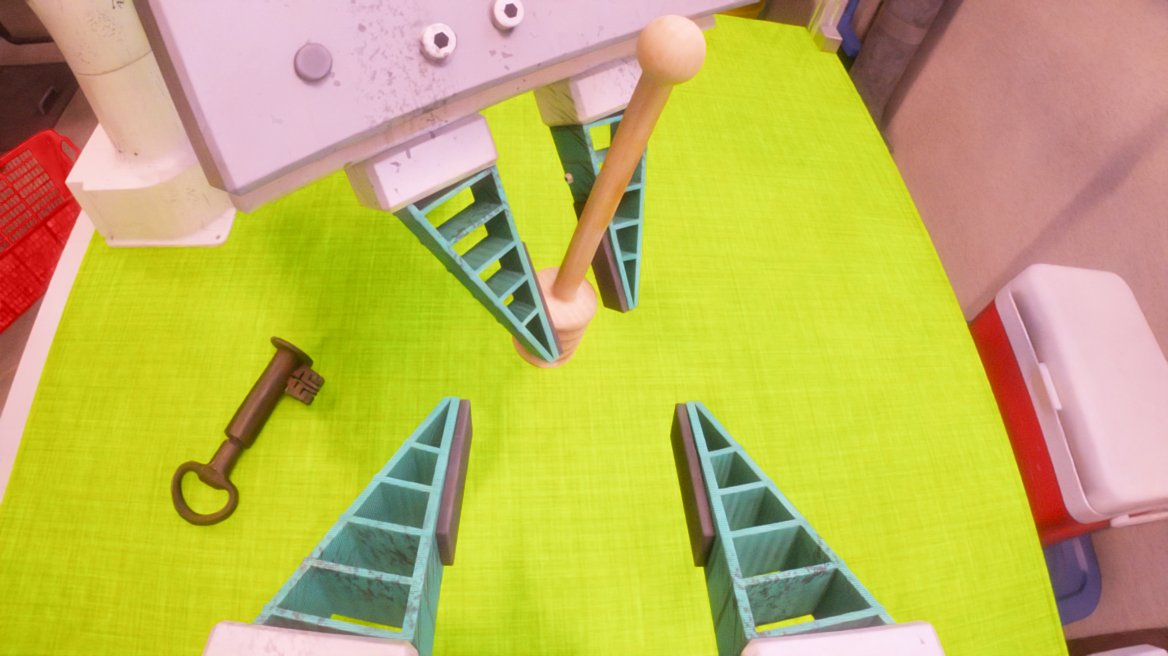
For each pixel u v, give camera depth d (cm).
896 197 64.3
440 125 12.2
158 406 41.6
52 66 177.9
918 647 7.1
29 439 38.2
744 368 50.3
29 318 128.5
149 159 43.0
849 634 7.4
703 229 57.4
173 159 44.1
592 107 14.1
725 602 8.7
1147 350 72.5
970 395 52.1
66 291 45.3
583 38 11.6
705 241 56.7
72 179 42.1
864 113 71.7
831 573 8.7
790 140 66.3
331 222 52.3
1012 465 48.8
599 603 39.5
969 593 42.4
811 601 9.1
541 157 59.4
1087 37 90.2
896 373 52.1
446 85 10.3
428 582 8.5
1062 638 40.9
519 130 61.0
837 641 7.3
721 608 8.8
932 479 47.2
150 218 45.7
